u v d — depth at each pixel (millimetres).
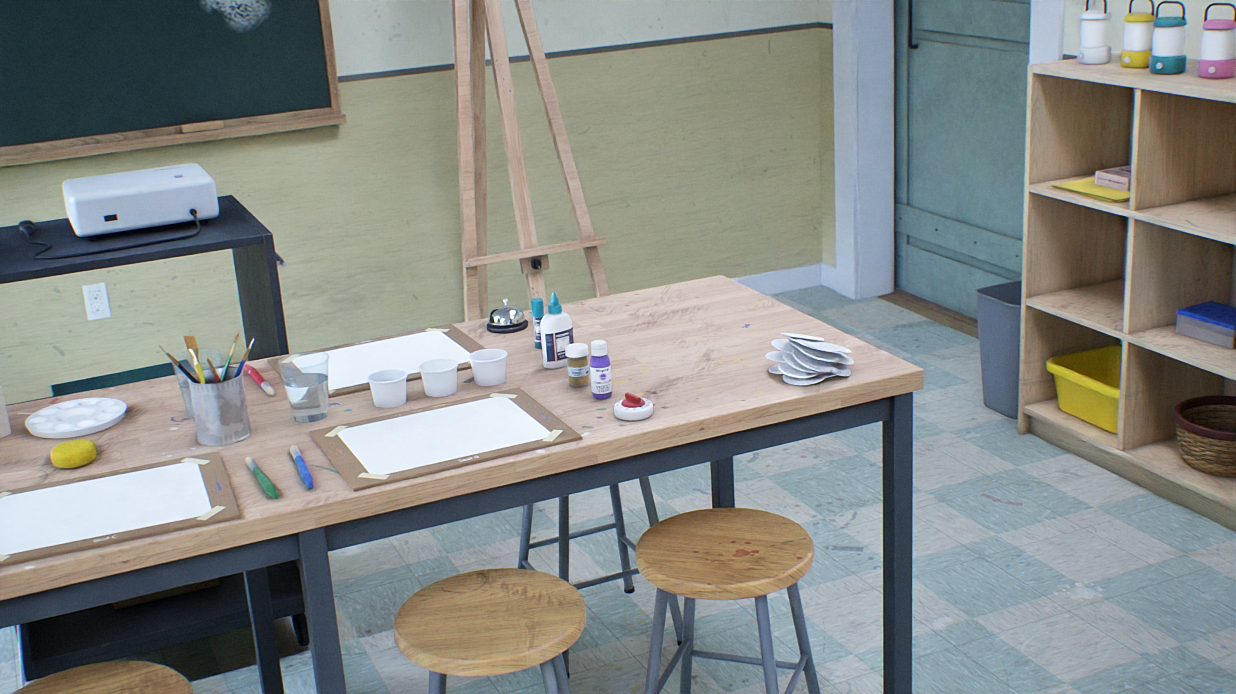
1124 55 3720
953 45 5028
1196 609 3199
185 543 2117
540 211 5200
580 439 2367
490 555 3659
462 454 2322
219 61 4602
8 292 4538
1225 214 3533
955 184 5160
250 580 2922
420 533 3805
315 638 2246
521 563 3264
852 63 5269
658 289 3172
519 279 5235
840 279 5610
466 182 4421
